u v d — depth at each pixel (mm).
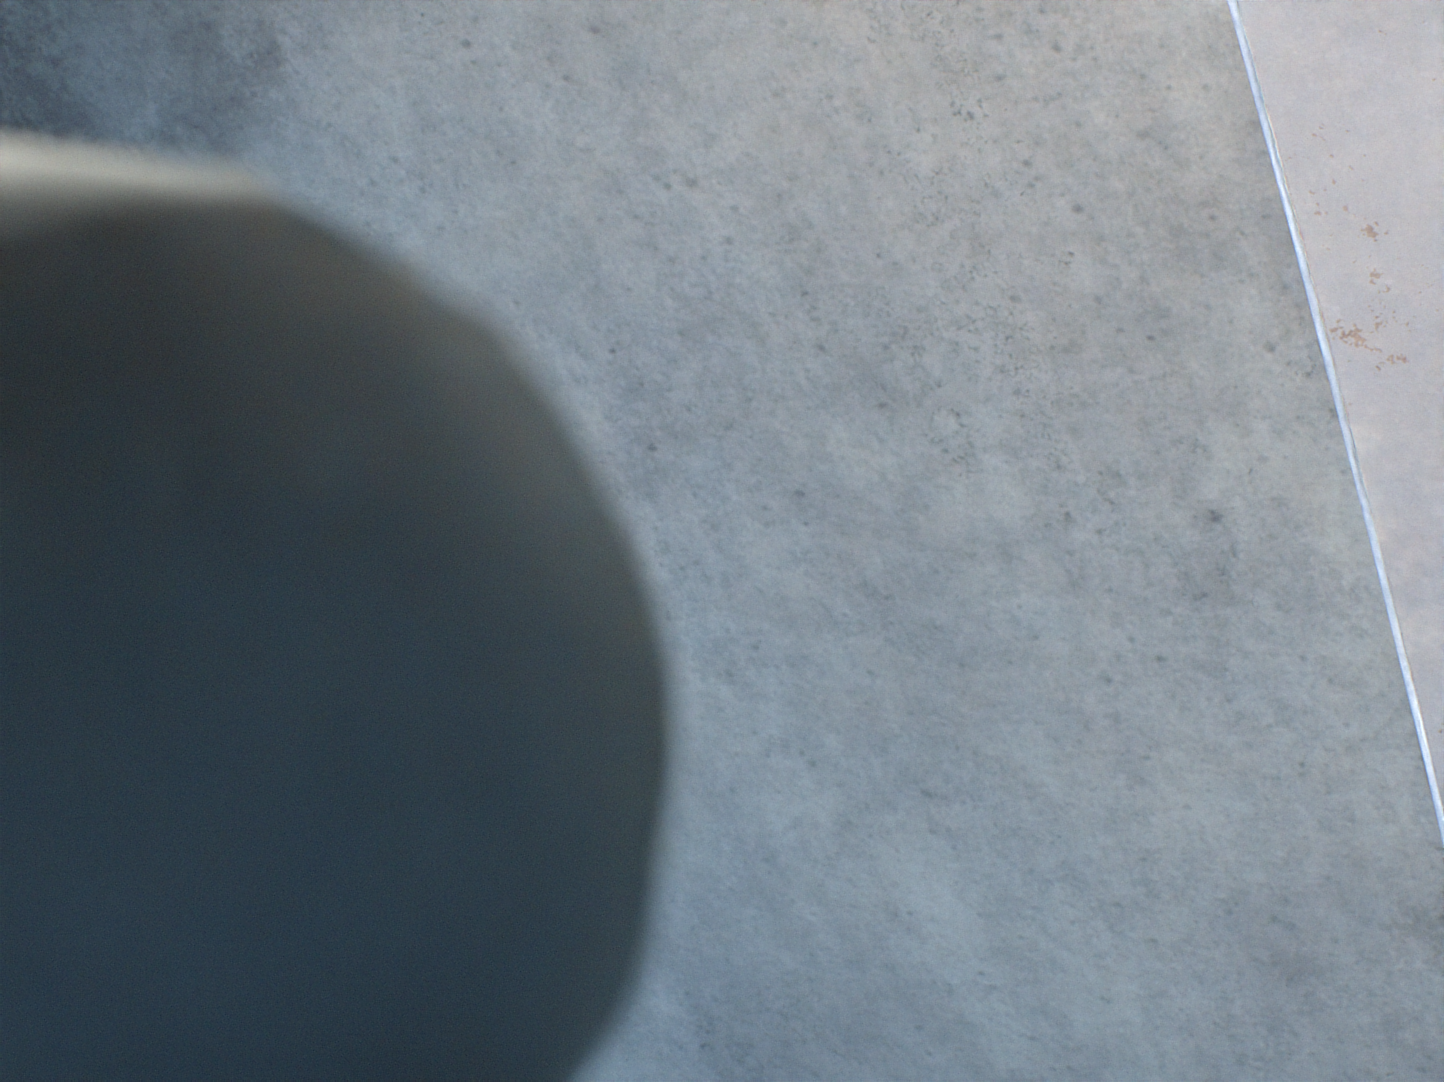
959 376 1628
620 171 1636
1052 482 1651
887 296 1612
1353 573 1596
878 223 1579
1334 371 599
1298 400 1532
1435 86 541
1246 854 1789
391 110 1681
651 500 1810
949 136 1517
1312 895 1788
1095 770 1798
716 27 1536
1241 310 1509
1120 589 1684
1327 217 573
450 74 1642
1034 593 1717
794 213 1600
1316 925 1805
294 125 1724
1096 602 1700
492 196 1693
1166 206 1485
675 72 1569
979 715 1811
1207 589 1654
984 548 1711
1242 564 1629
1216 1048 1931
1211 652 1686
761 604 1830
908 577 1756
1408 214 564
